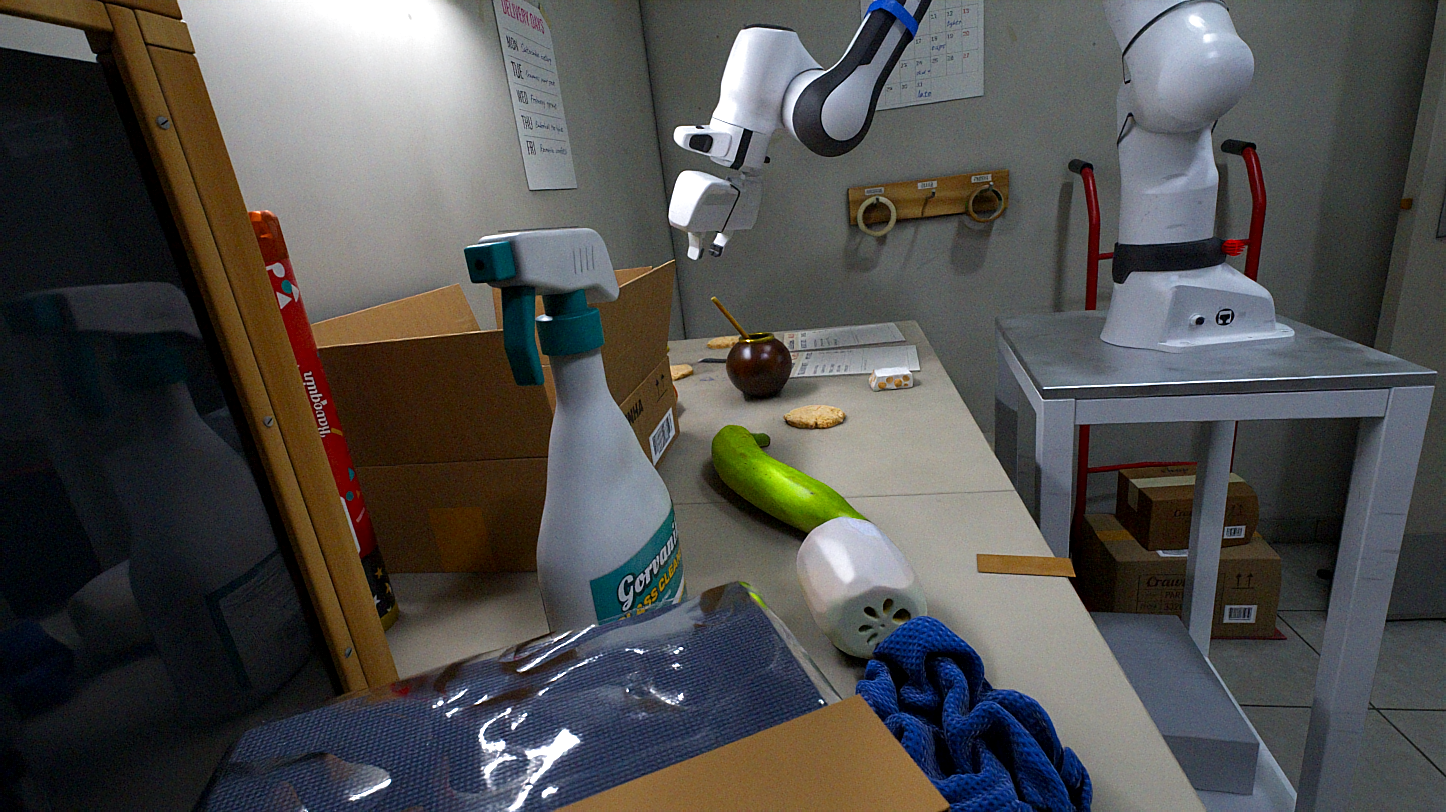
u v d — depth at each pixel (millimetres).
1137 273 909
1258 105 1627
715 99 1811
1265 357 820
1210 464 1172
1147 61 803
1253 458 1892
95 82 265
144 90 262
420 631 477
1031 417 1952
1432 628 1565
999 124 1724
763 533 555
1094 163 1719
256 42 563
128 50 257
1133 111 870
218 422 306
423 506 536
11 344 233
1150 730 323
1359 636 817
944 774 308
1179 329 892
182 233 276
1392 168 1627
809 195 1852
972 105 1720
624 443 354
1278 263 1727
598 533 333
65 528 245
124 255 271
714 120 904
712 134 889
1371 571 789
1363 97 1591
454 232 838
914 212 1806
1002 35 1661
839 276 1910
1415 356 1406
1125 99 893
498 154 962
